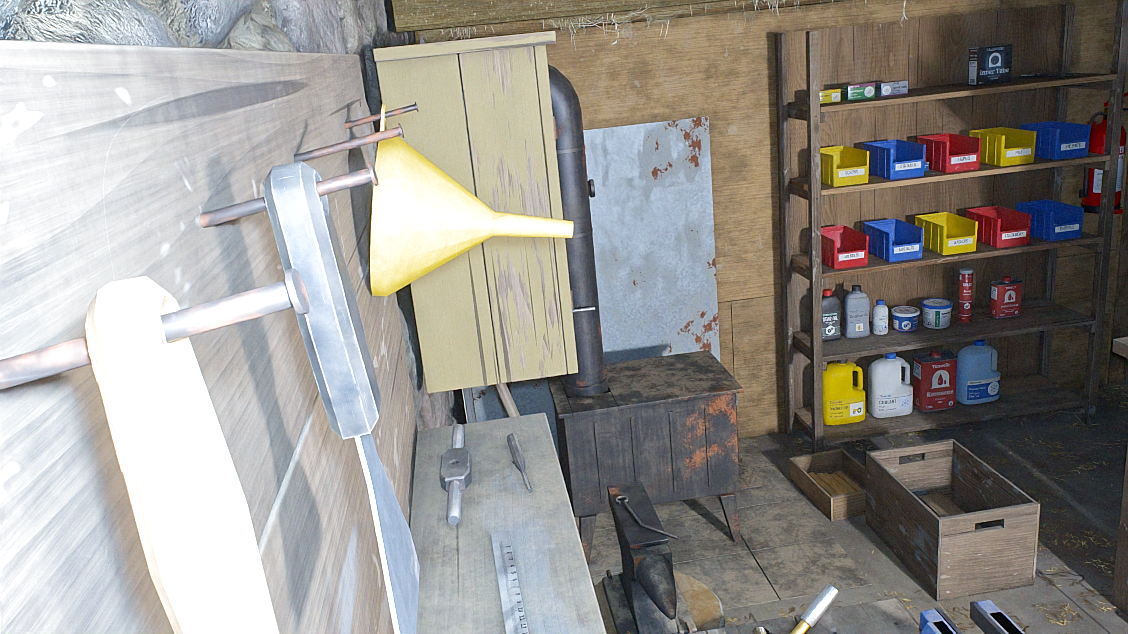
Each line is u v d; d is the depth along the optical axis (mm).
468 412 2892
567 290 1430
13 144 179
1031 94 3738
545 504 803
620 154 3566
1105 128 3691
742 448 3931
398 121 1321
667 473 3116
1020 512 2735
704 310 3807
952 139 3631
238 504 166
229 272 324
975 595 2804
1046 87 3738
